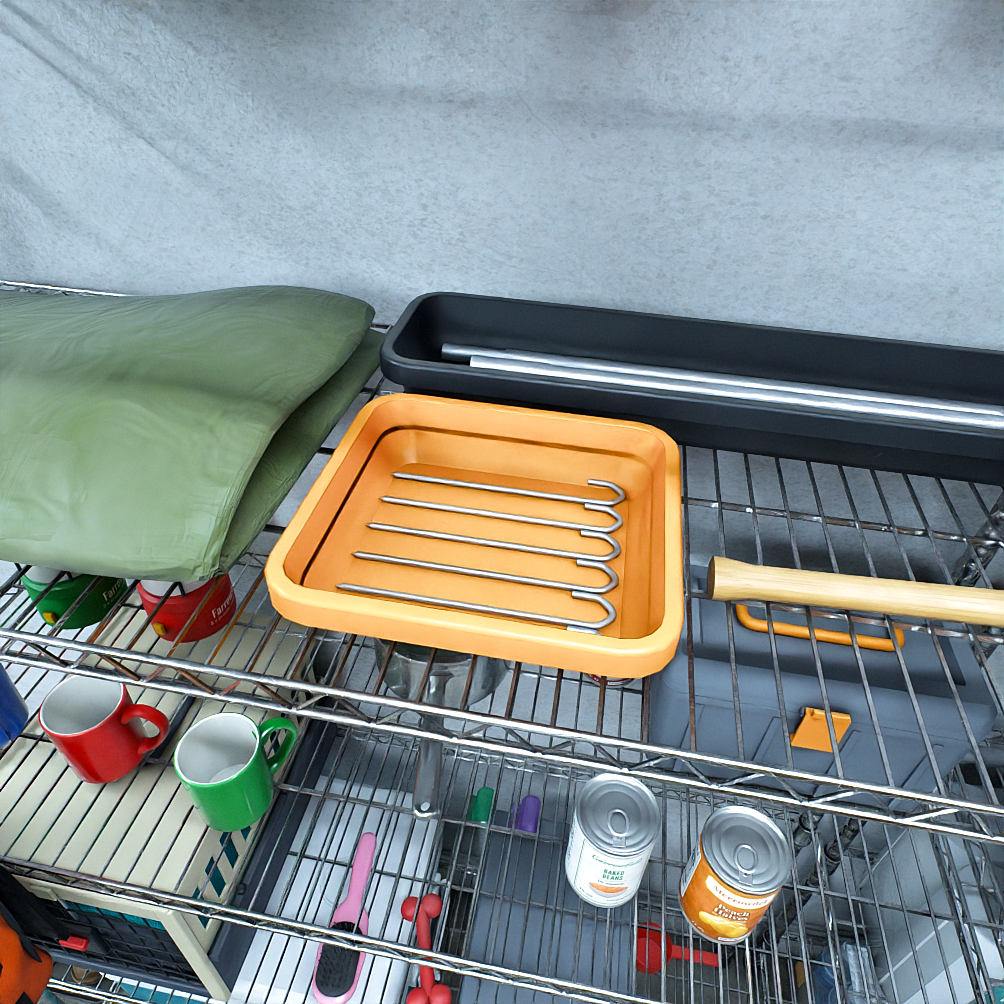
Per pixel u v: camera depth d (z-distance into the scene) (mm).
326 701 1160
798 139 615
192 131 705
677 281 710
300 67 651
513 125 649
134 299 684
